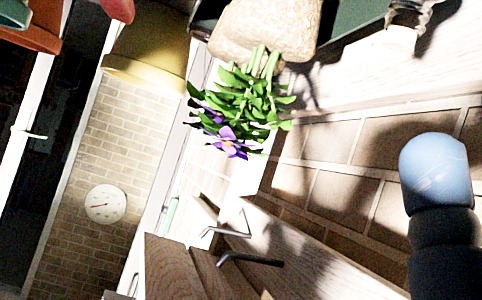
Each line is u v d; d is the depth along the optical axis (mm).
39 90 2688
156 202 2749
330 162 713
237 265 867
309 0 437
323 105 587
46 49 803
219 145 450
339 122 729
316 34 453
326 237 645
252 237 698
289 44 433
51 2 733
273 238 607
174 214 2442
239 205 836
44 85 2689
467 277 103
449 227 108
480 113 429
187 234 1820
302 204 768
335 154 704
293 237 542
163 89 837
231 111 438
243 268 825
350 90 519
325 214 671
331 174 695
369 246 534
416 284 108
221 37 534
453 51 357
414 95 407
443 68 362
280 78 843
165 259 726
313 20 443
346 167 654
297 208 783
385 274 488
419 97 408
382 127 592
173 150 2752
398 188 515
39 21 720
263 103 439
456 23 365
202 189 1818
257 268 631
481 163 407
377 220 535
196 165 2221
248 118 466
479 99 436
